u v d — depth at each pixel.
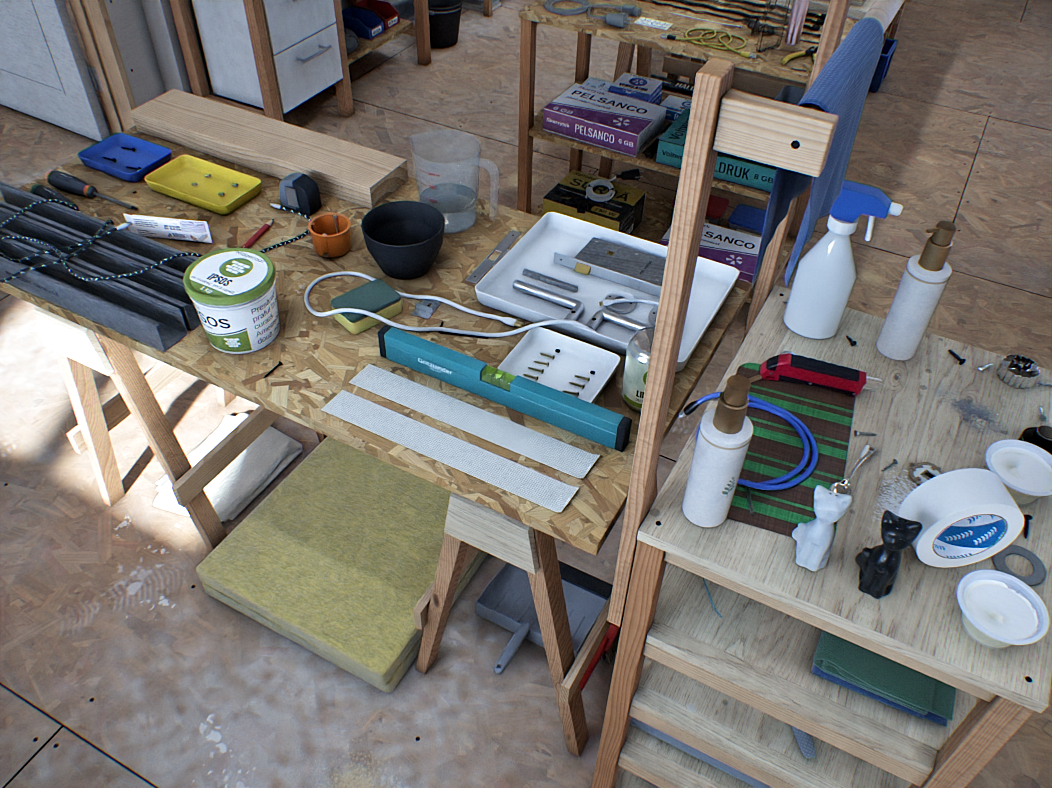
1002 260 2.928
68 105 3.324
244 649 1.837
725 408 0.902
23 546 2.014
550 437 1.198
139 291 1.347
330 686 1.781
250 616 1.876
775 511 1.036
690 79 3.721
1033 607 0.949
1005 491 0.930
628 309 1.392
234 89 3.262
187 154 1.737
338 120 3.549
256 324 1.282
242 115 1.765
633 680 1.238
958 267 2.893
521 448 1.183
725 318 1.396
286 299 1.408
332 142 1.692
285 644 1.848
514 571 1.987
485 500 1.129
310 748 1.688
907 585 0.966
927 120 3.656
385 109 3.627
